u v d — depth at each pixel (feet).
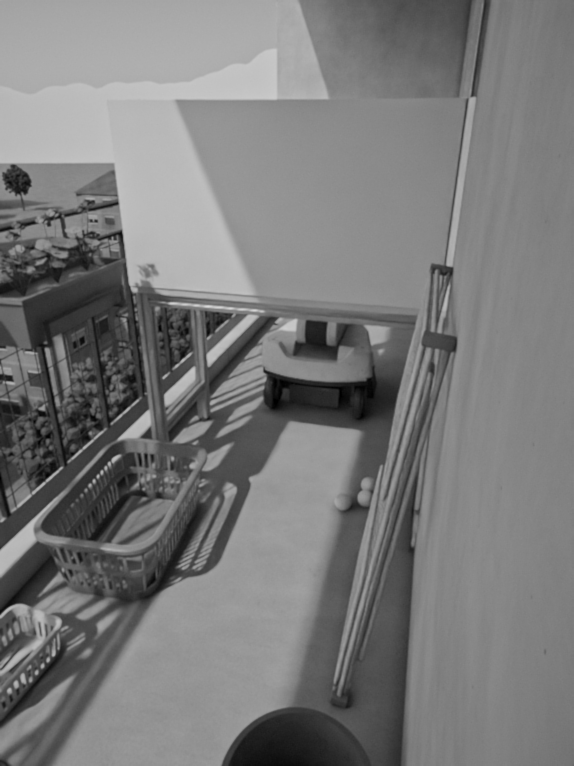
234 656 4.992
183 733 4.377
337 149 5.264
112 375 122.379
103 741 4.325
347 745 3.512
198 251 6.051
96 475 6.389
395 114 5.021
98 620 5.349
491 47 3.277
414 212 5.321
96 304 5.593
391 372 10.736
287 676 4.817
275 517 6.741
